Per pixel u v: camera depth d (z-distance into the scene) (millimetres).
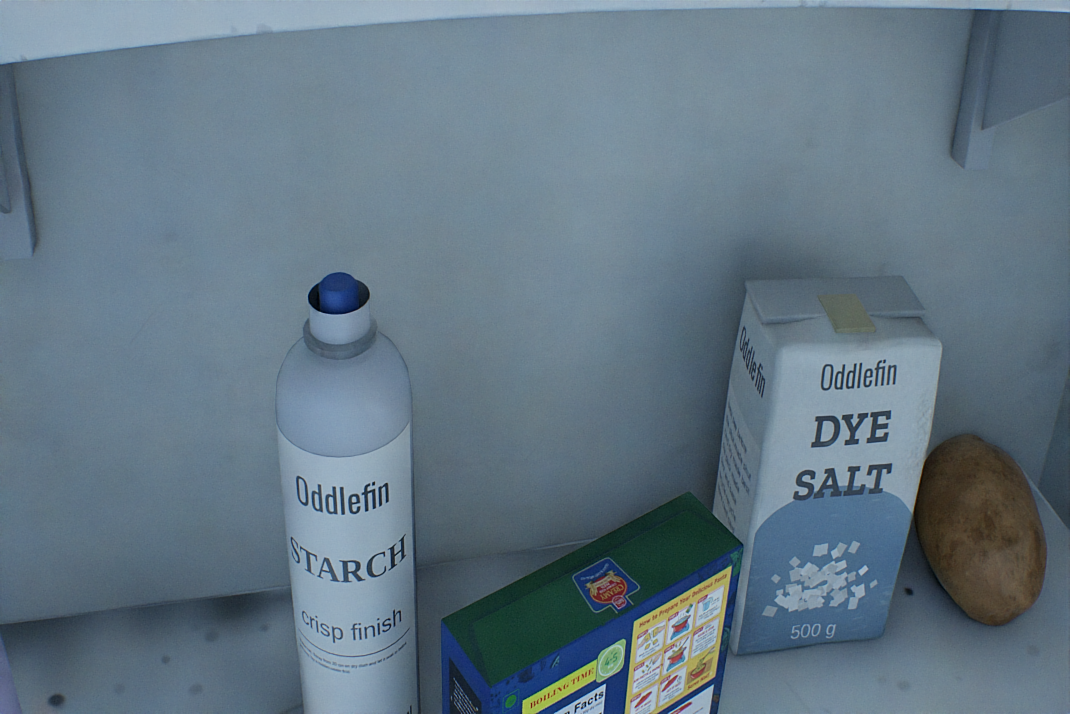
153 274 538
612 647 446
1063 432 742
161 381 564
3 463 559
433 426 618
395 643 498
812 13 568
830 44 578
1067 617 639
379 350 455
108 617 608
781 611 603
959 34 595
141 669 583
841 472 566
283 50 508
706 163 591
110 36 253
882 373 546
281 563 632
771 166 602
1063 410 741
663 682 479
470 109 544
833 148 607
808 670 606
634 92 563
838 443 557
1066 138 646
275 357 575
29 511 575
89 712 557
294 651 601
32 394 547
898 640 624
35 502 574
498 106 547
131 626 605
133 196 518
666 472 675
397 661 503
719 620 487
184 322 553
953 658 614
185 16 256
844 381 544
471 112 545
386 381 449
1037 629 631
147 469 583
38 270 520
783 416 545
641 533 478
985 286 679
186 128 511
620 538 475
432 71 531
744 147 592
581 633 434
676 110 573
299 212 544
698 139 583
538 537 671
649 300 619
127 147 507
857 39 581
